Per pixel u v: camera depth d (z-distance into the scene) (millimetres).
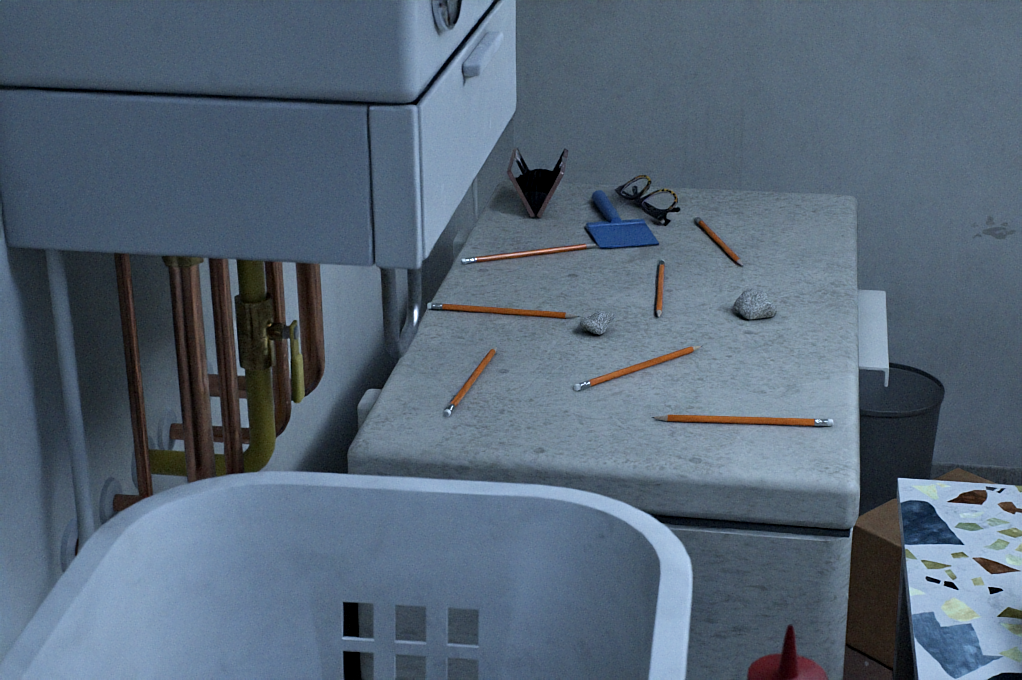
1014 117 3234
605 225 2456
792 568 1828
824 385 1991
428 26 1216
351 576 1159
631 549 1095
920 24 3197
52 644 993
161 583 1126
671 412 1932
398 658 1954
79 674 1021
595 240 2412
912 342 3432
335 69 1195
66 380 1332
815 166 3329
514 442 1870
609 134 3371
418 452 1857
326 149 1218
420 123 1214
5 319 1297
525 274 2309
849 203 2549
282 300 1557
